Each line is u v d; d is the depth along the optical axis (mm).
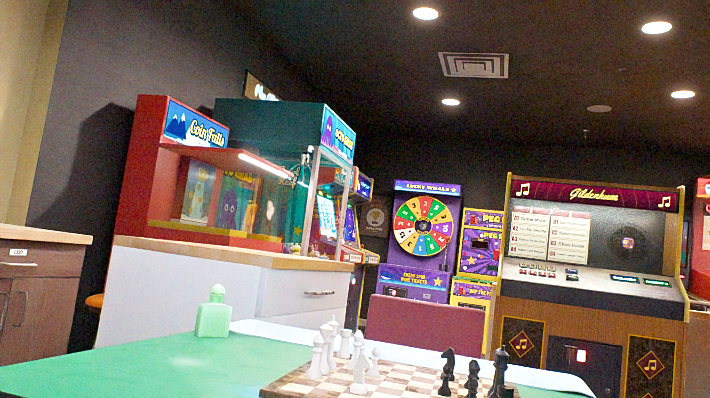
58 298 2289
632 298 2497
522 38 4101
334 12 4072
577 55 4278
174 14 3515
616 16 3585
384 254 7579
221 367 957
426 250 7130
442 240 7094
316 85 5941
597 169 7009
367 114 6880
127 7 3094
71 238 2292
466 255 6994
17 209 2594
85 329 3016
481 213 7018
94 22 2867
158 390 772
